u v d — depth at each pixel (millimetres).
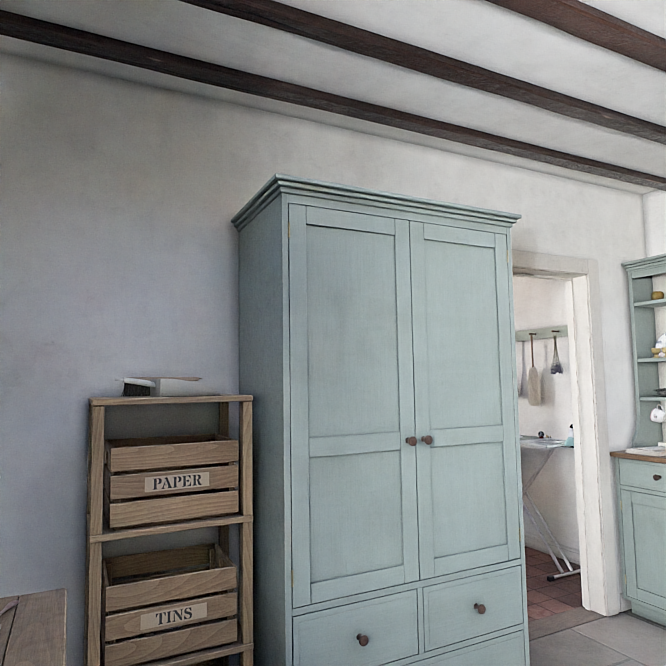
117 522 1624
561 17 1698
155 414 2013
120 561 1887
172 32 1791
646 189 3366
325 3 1666
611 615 3005
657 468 2887
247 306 2071
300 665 1652
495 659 1990
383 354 1890
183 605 1690
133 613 1626
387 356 1897
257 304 1959
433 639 1875
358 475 1806
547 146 2719
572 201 3163
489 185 2875
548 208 3066
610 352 3206
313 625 1681
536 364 4235
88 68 1986
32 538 1803
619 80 2126
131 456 1657
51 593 1094
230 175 2223
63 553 1841
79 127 1976
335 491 1763
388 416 1878
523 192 2986
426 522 1904
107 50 1828
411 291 1959
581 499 3143
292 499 1685
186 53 1906
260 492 1882
